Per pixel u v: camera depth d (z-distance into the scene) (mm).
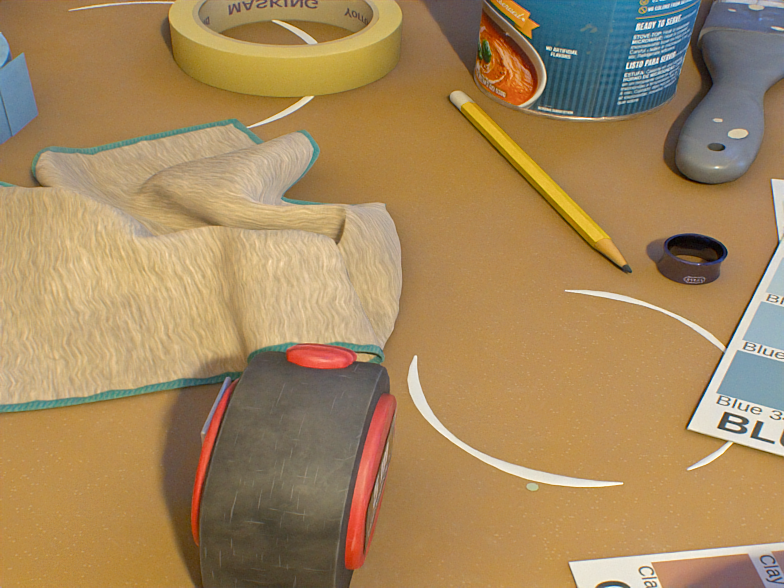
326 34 566
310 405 271
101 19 571
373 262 388
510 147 474
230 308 377
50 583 301
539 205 451
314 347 288
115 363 367
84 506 322
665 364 378
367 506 271
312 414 269
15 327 378
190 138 476
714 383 369
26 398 354
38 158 434
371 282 389
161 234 409
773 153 489
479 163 474
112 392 357
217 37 510
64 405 353
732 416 357
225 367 368
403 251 424
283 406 270
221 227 389
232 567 271
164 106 504
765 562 314
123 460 337
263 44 506
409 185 459
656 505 330
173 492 328
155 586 302
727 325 396
